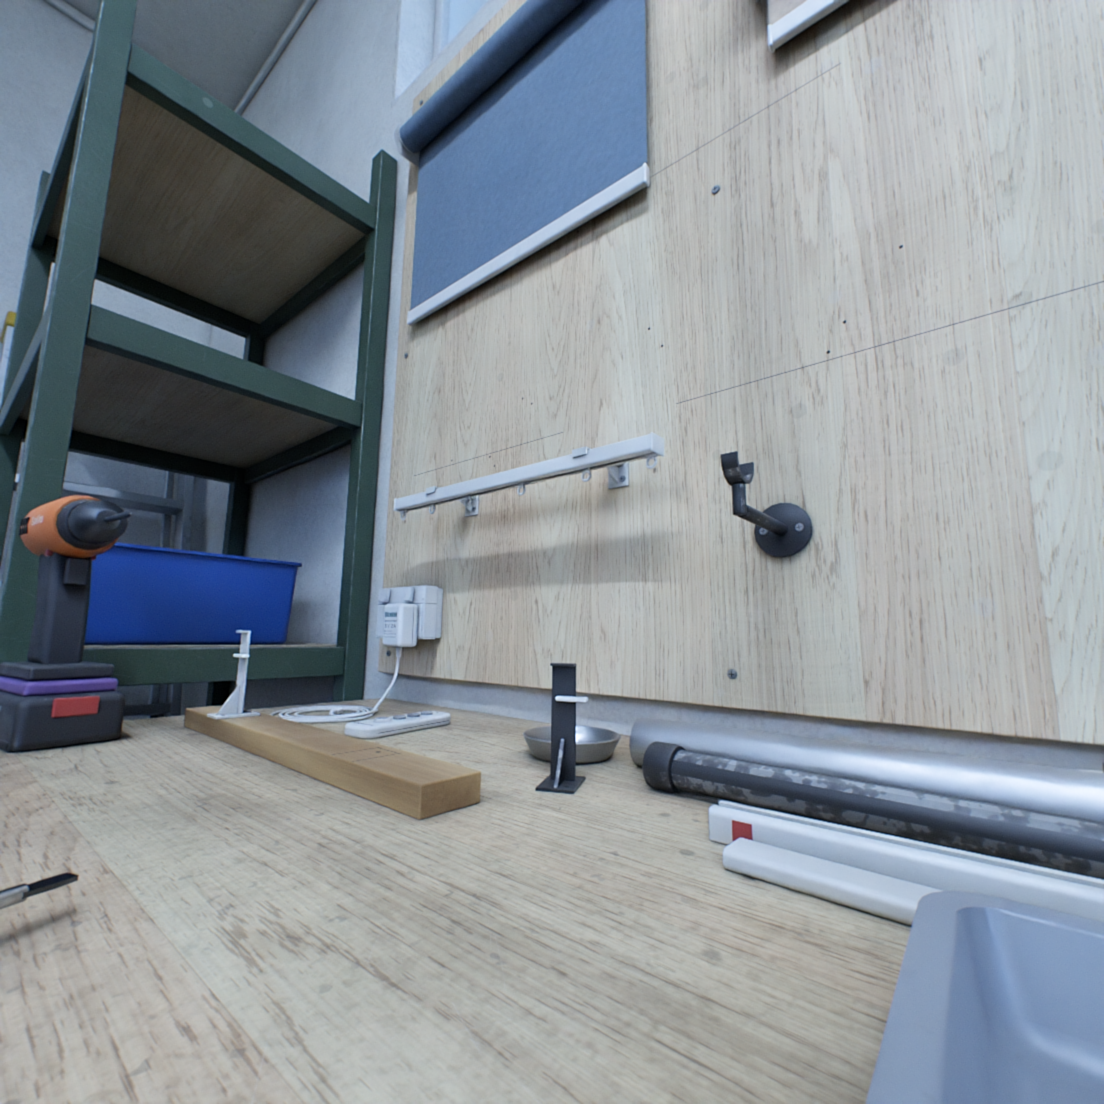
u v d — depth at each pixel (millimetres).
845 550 441
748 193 538
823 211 487
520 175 750
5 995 152
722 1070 130
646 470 575
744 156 546
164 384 869
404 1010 149
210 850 254
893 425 430
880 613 420
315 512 1094
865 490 437
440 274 848
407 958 172
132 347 697
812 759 343
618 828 292
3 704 463
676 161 599
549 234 691
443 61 989
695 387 549
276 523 1210
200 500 1569
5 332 1286
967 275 411
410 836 276
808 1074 129
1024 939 140
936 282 423
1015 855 241
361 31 1243
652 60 640
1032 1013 135
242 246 1098
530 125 750
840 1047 138
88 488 1317
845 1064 132
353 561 903
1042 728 353
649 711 558
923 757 315
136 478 1534
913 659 403
